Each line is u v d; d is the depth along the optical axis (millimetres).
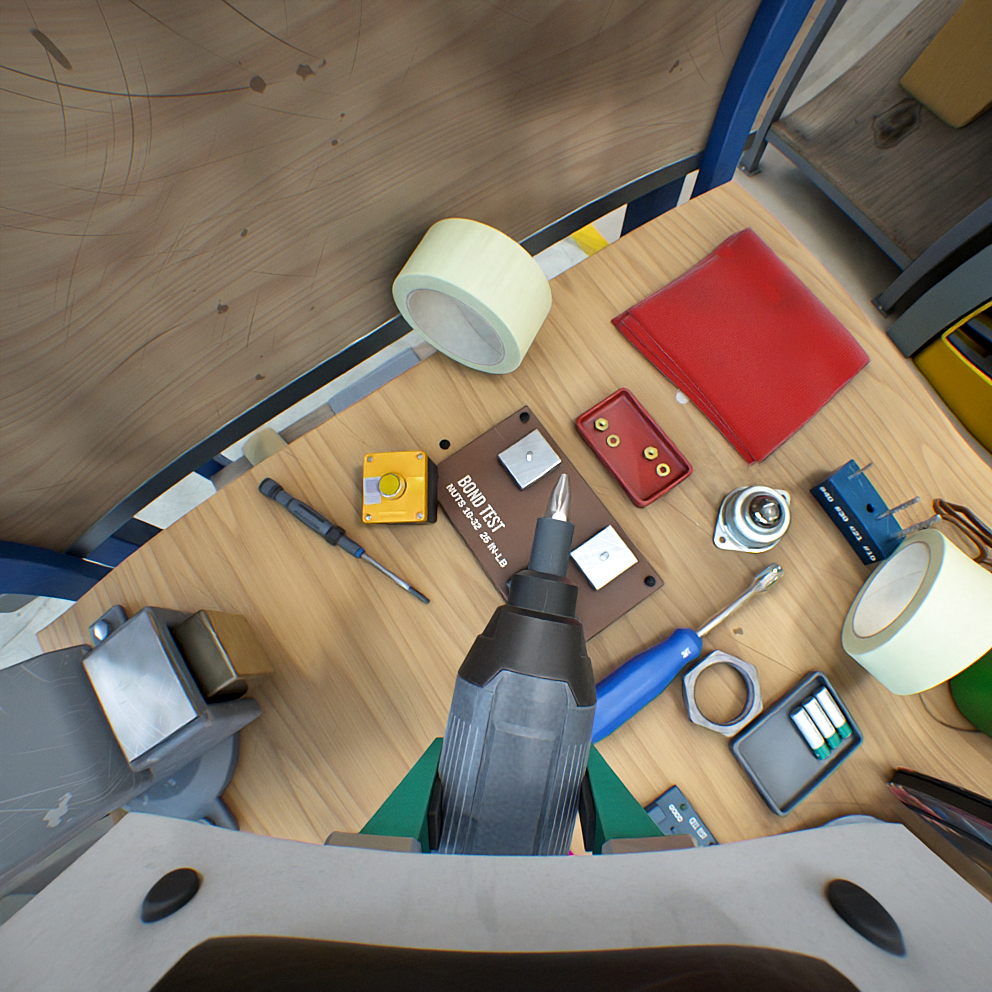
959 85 1316
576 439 425
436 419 432
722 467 416
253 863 76
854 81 1393
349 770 371
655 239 468
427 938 64
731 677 379
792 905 67
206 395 394
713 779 363
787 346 430
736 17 368
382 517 376
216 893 69
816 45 1232
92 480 377
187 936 63
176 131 220
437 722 377
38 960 66
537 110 343
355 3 223
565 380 437
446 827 123
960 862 343
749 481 413
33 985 64
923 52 1344
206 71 212
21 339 254
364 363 1448
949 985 64
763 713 367
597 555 384
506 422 421
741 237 443
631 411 425
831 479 378
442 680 384
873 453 415
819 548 399
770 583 380
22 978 65
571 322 449
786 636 384
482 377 440
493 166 373
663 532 405
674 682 379
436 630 393
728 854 80
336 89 247
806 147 1349
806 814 352
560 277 460
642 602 393
